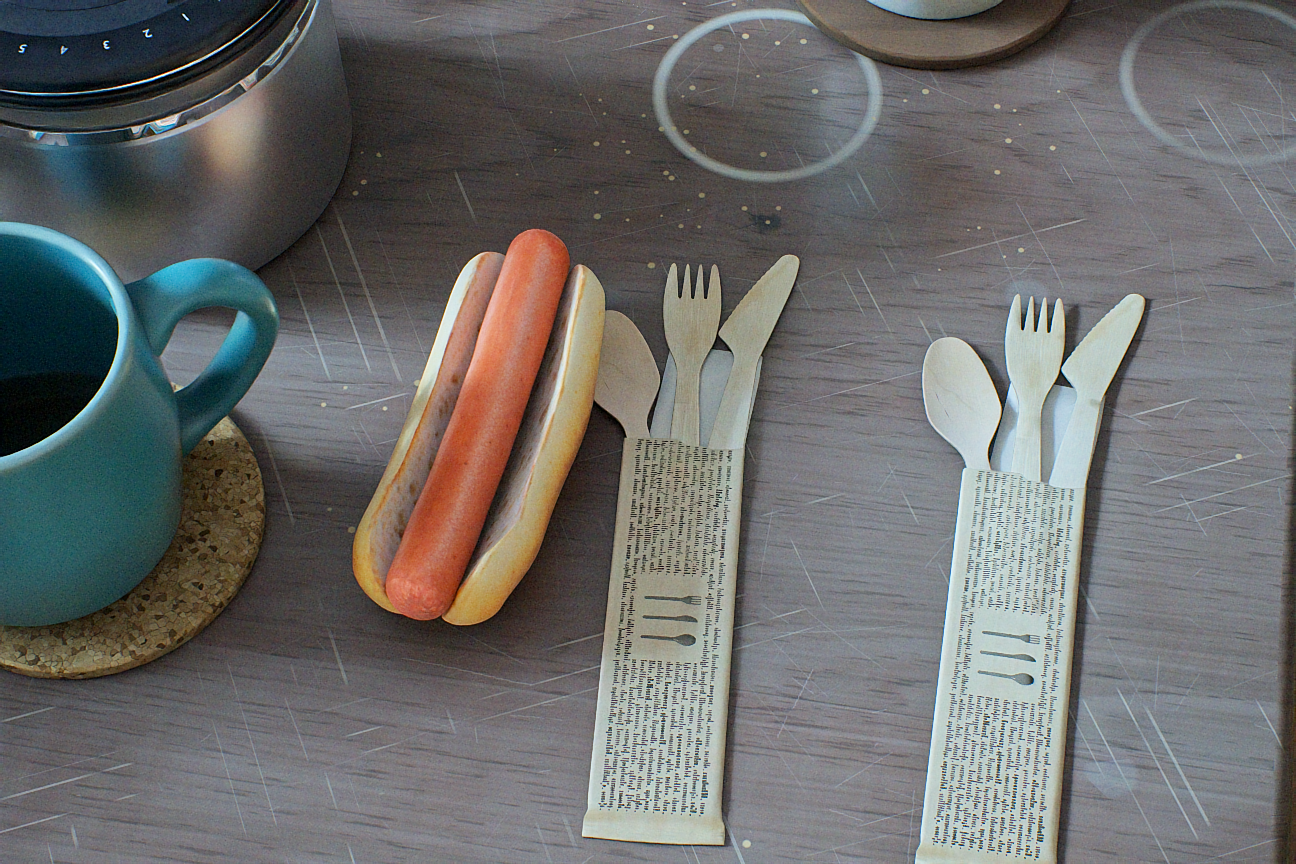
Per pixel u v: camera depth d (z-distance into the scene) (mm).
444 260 733
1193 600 661
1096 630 657
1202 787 630
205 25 639
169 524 651
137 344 607
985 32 772
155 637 655
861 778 633
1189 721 641
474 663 655
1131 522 676
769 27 784
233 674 654
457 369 679
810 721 643
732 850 623
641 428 693
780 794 631
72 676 652
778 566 670
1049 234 734
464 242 736
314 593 668
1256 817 625
